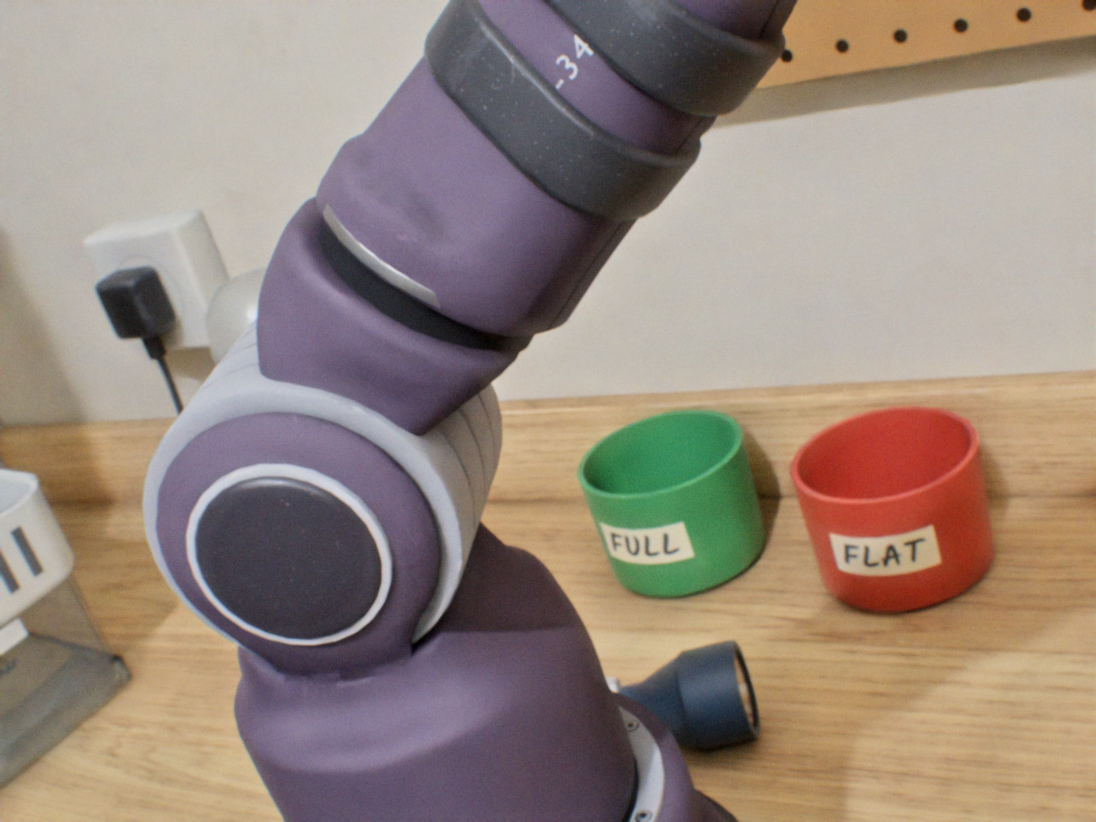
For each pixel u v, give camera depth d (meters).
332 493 0.283
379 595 0.292
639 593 0.708
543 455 0.814
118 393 0.983
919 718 0.573
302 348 0.281
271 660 0.311
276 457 0.283
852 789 0.549
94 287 0.939
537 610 0.339
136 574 0.908
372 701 0.312
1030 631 0.600
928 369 0.697
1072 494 0.677
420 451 0.287
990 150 0.628
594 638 0.693
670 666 0.589
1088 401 0.649
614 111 0.248
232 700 0.740
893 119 0.641
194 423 0.289
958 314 0.675
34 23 0.843
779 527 0.731
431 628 0.314
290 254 0.280
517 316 0.273
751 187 0.690
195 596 0.303
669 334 0.755
